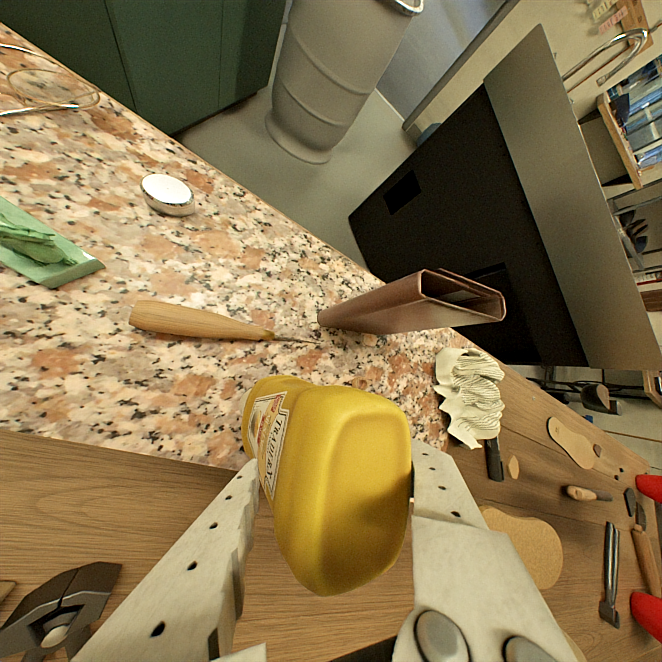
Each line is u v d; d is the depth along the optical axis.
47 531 0.127
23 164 0.146
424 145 0.961
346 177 1.563
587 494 0.416
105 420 0.144
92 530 0.135
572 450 0.478
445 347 0.329
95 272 0.154
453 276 0.141
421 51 2.474
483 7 3.978
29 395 0.131
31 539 0.124
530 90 0.668
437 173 0.957
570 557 0.403
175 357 0.168
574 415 0.524
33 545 0.124
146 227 0.174
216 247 0.196
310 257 0.242
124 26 0.602
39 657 0.111
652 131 3.651
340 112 1.127
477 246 0.929
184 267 0.181
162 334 0.167
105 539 0.137
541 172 0.707
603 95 1.466
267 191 1.242
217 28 0.806
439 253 1.067
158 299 0.169
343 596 0.199
